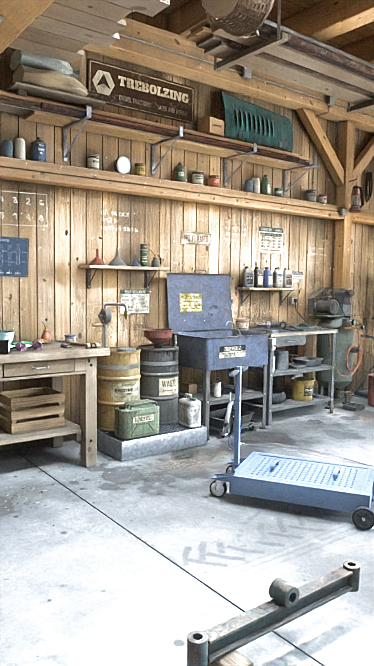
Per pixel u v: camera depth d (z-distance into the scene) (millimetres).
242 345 4872
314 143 6125
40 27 2608
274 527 3029
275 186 5855
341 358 5972
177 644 2019
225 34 3969
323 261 6411
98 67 4534
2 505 3273
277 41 3935
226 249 5518
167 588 2402
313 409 5952
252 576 2510
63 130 4396
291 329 5637
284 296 6067
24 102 3871
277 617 1904
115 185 4570
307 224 6201
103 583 2434
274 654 1967
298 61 4432
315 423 5346
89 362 3925
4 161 4012
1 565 2570
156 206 4989
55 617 2173
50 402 3966
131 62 4703
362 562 2643
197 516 3165
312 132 6022
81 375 3964
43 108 3911
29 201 4287
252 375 5866
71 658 1930
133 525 3034
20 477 3753
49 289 4443
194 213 5247
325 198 6181
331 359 5989
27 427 3874
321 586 2015
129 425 4155
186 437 4476
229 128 5289
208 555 2705
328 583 2036
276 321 6020
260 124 5509
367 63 4638
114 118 4239
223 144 4884
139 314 4970
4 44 2581
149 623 2146
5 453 4275
